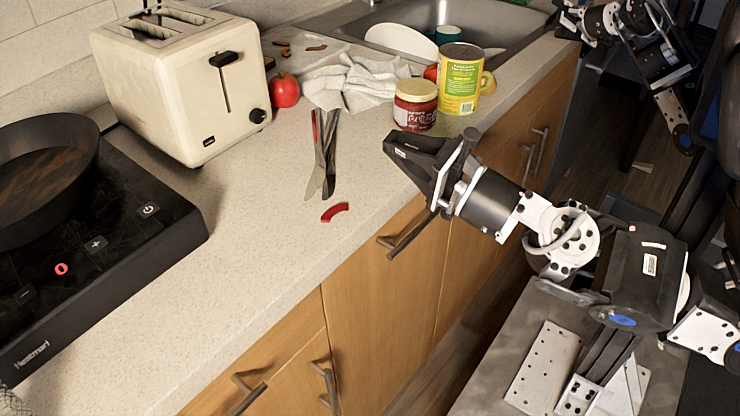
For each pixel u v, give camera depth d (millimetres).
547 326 953
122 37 583
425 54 936
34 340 382
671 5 2281
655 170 2159
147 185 527
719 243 1772
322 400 776
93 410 382
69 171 543
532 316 985
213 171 652
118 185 528
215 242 547
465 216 424
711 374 1327
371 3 1199
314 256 531
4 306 389
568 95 1400
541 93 1122
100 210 494
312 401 770
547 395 836
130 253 450
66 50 720
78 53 741
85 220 482
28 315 383
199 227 512
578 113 1621
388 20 1210
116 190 521
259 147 695
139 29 651
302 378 698
